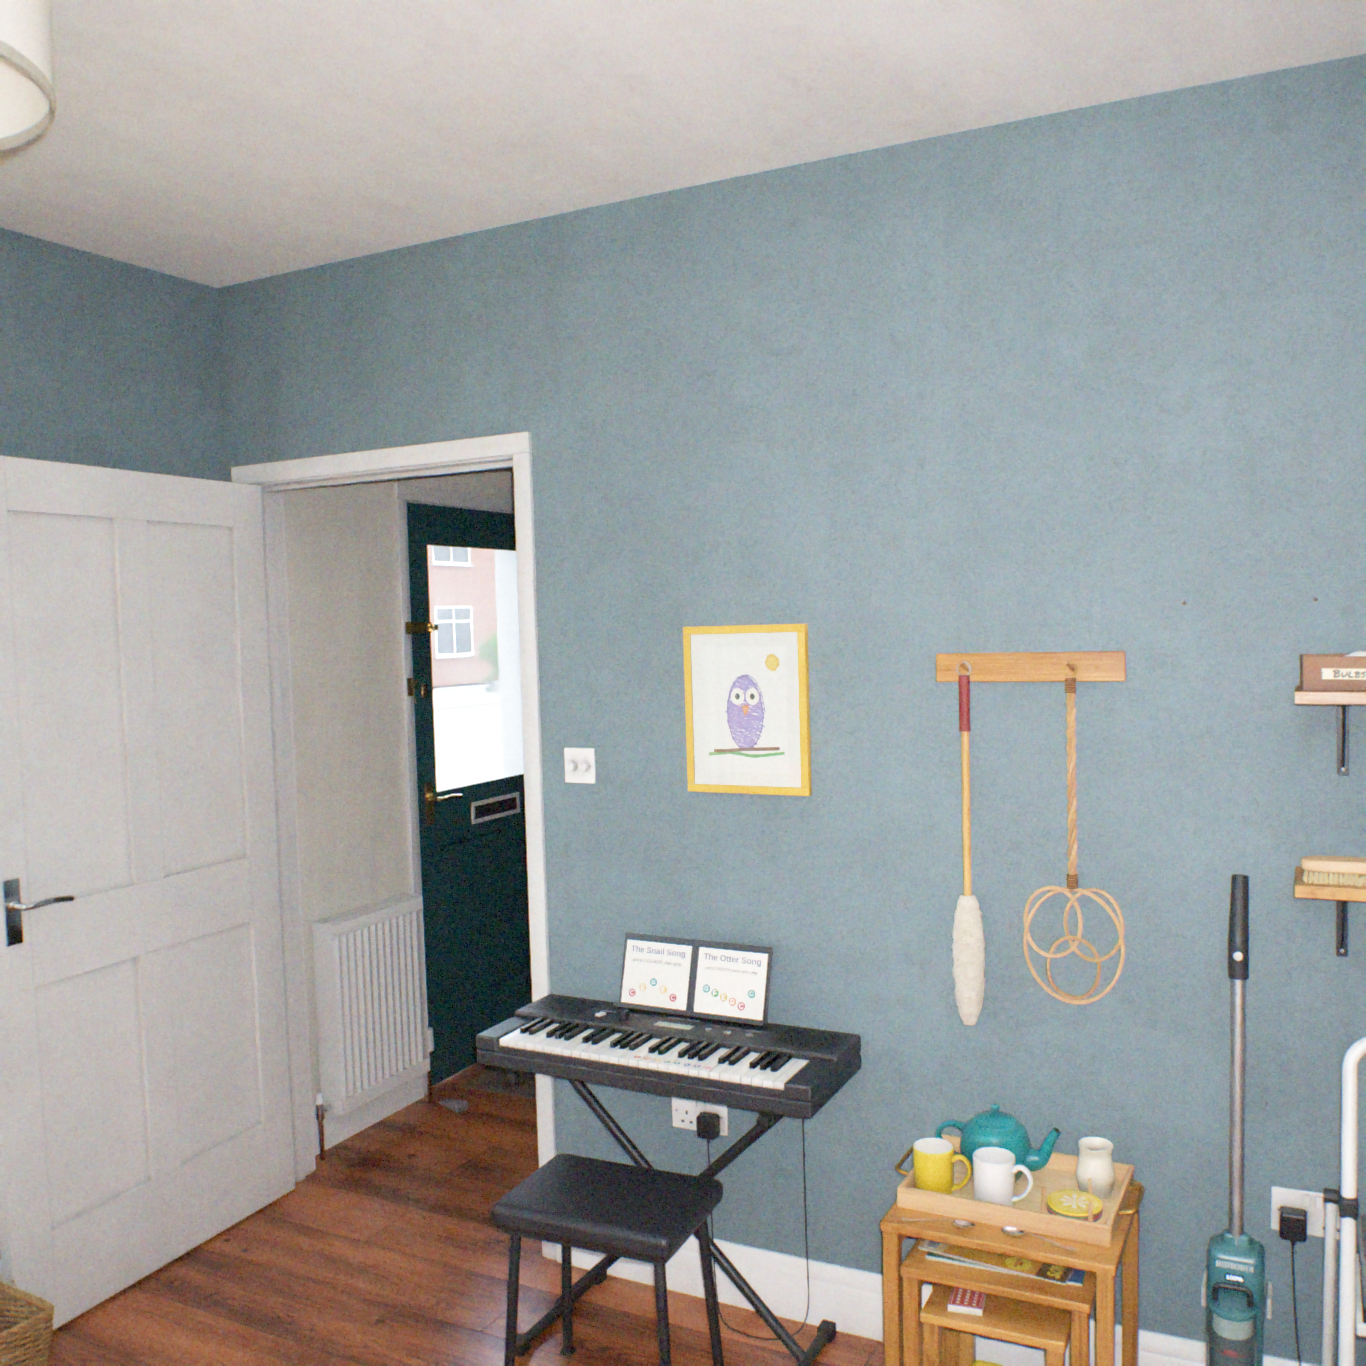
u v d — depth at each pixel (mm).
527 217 2970
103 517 2977
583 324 2940
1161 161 2339
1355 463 2220
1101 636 2442
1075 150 2409
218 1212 3274
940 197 2536
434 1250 3180
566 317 2960
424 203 2847
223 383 3488
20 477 2762
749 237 2734
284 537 3586
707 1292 2532
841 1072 2542
